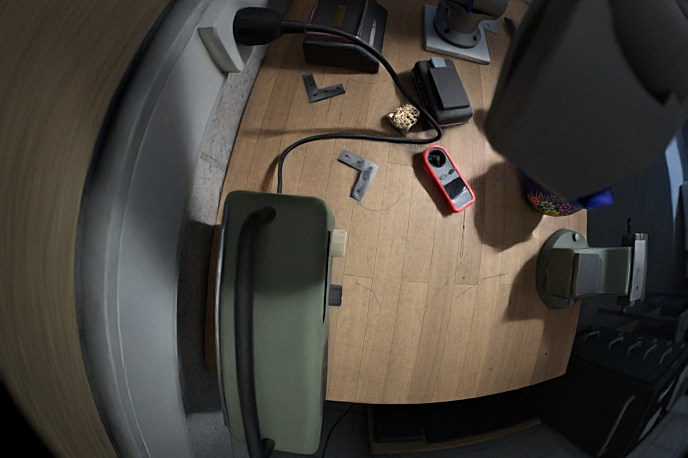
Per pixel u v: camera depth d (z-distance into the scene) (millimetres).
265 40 208
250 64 360
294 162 358
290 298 179
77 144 78
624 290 226
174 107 164
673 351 348
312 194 350
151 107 138
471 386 297
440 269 340
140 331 122
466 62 433
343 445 690
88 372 68
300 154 361
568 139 80
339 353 299
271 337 169
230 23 184
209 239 317
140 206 138
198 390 238
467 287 337
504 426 691
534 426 688
